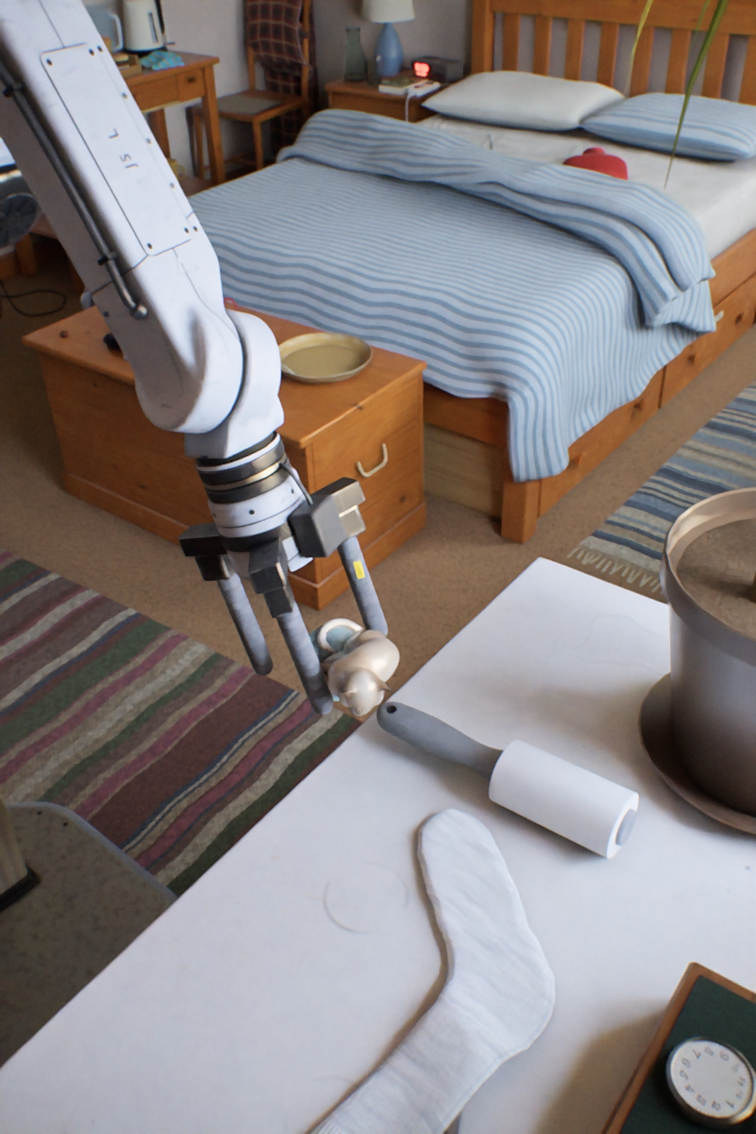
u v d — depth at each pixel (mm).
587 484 2987
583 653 979
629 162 3525
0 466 3160
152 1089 663
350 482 805
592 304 2608
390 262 2776
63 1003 1466
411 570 2686
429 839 802
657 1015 693
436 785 856
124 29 4302
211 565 817
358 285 2712
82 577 2703
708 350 3424
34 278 4371
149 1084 666
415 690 946
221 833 2025
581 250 2807
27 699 2340
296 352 2594
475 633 1006
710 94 3820
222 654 2448
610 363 2742
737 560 794
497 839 811
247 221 3062
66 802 2099
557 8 3997
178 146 4871
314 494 806
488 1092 656
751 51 3668
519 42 4235
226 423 720
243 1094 659
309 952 737
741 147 3371
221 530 762
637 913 755
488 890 764
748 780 789
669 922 748
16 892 1608
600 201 2758
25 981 1495
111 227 662
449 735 851
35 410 3439
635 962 724
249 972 726
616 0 3853
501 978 708
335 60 4804
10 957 1527
